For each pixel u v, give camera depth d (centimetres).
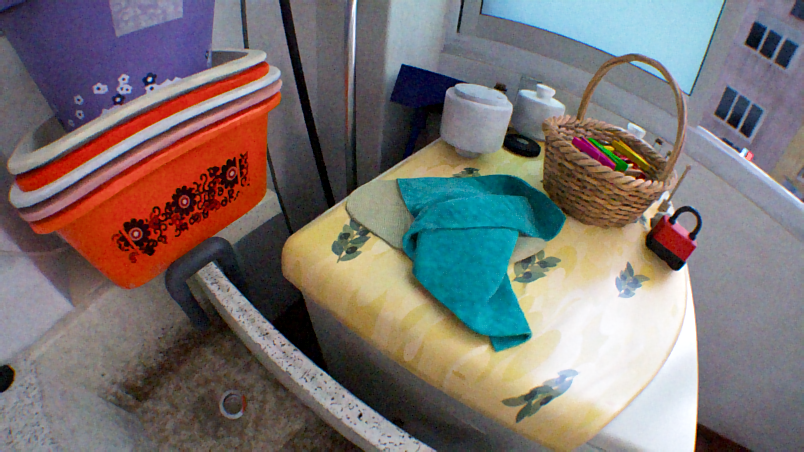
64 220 15.4
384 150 73.3
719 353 57.2
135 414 35.0
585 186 31.5
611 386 19.4
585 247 32.1
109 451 19.7
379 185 36.1
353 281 25.6
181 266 29.4
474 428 28.5
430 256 26.4
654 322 24.4
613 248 32.6
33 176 12.2
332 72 66.0
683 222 53.7
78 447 15.0
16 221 16.5
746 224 40.7
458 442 35.1
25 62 10.2
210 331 48.7
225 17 41.0
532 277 28.1
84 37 11.8
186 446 34.6
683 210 26.8
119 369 30.8
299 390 28.7
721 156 40.5
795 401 37.4
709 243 50.3
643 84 46.7
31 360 16.3
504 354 21.6
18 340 16.0
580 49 51.7
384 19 50.5
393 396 37.9
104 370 28.0
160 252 29.4
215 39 42.3
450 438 35.8
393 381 33.3
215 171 31.7
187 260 30.0
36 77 11.6
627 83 49.2
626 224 36.8
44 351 18.2
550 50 56.1
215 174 32.0
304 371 25.9
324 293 26.6
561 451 18.5
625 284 28.2
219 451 36.0
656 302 26.4
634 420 17.0
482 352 21.6
